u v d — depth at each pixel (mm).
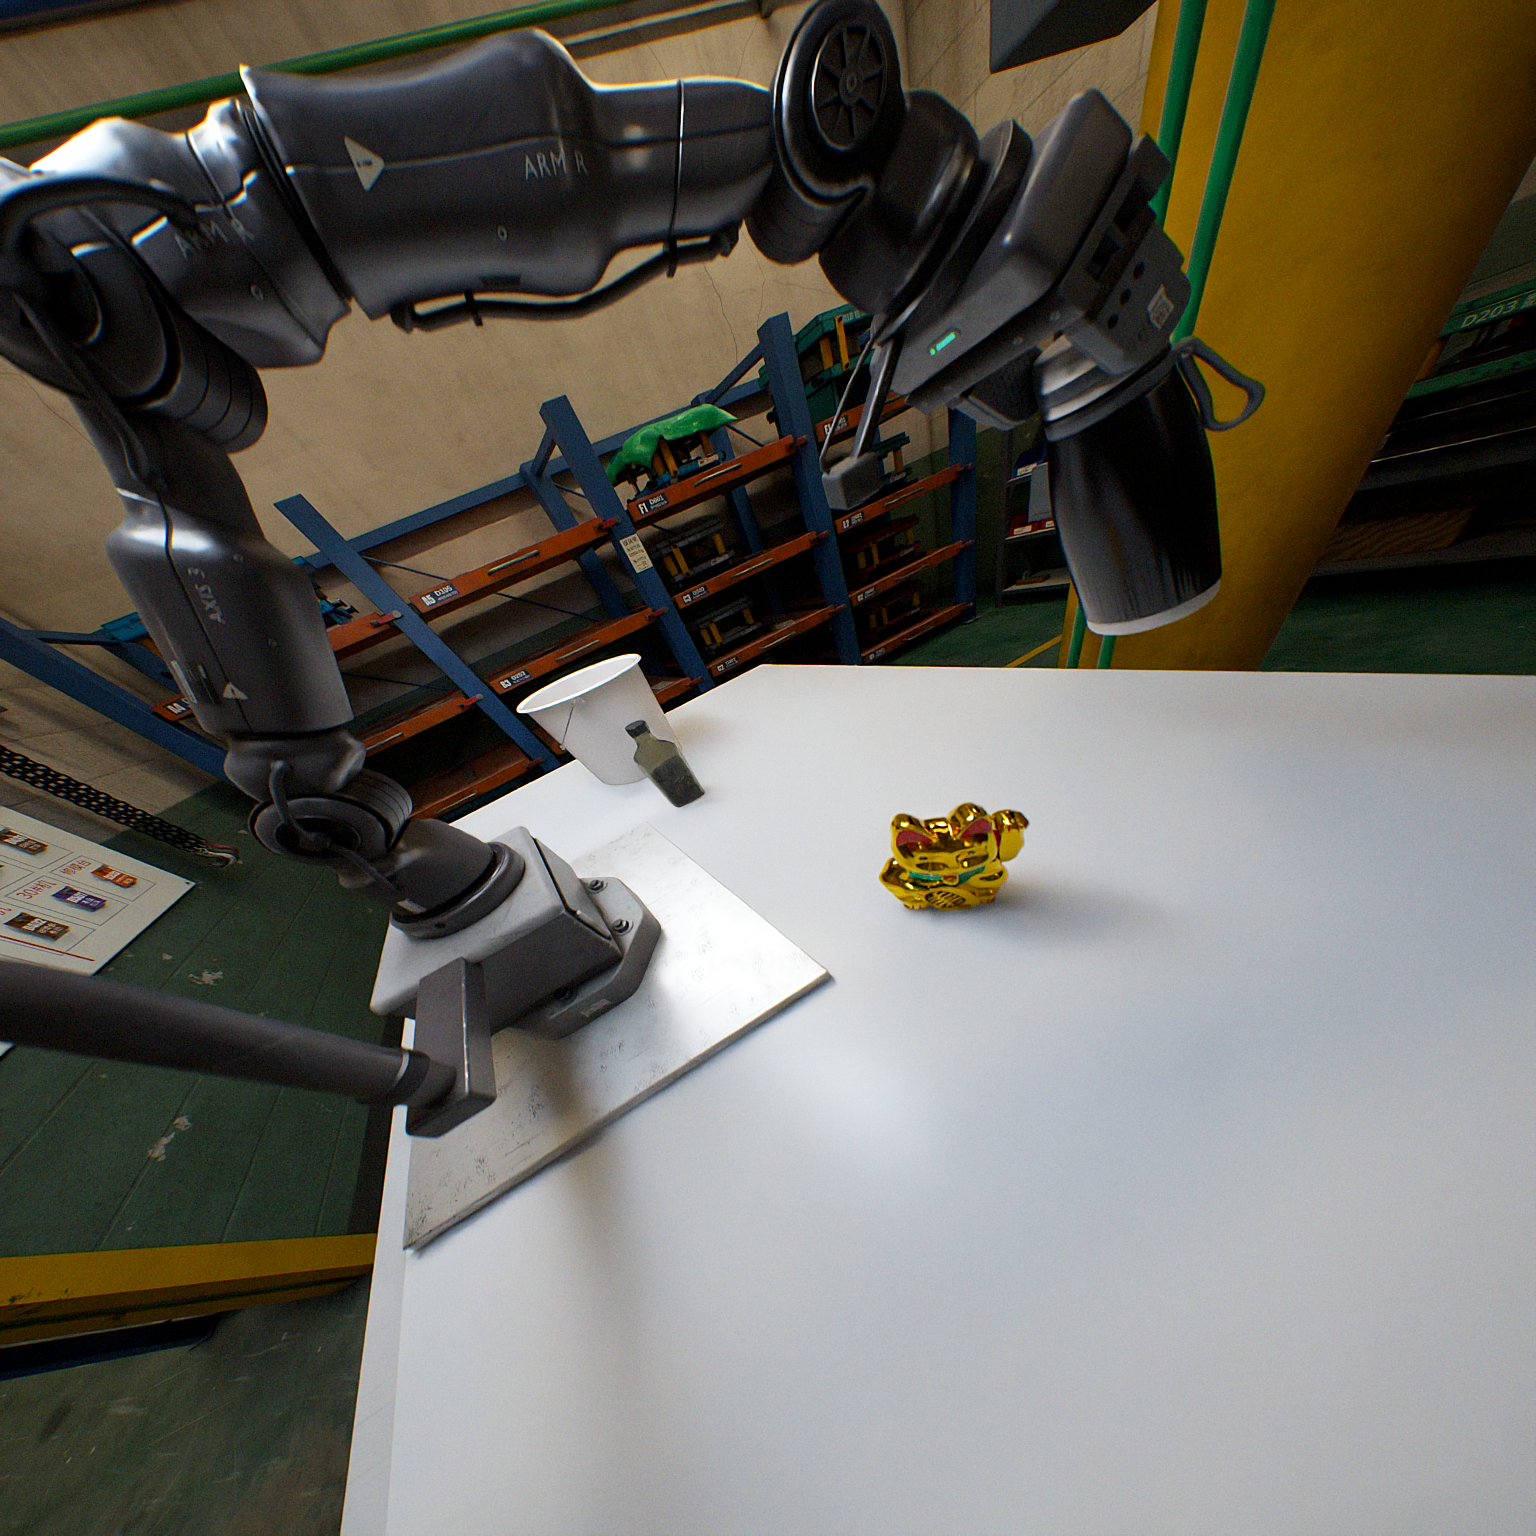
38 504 1558
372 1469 238
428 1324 280
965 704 660
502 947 329
